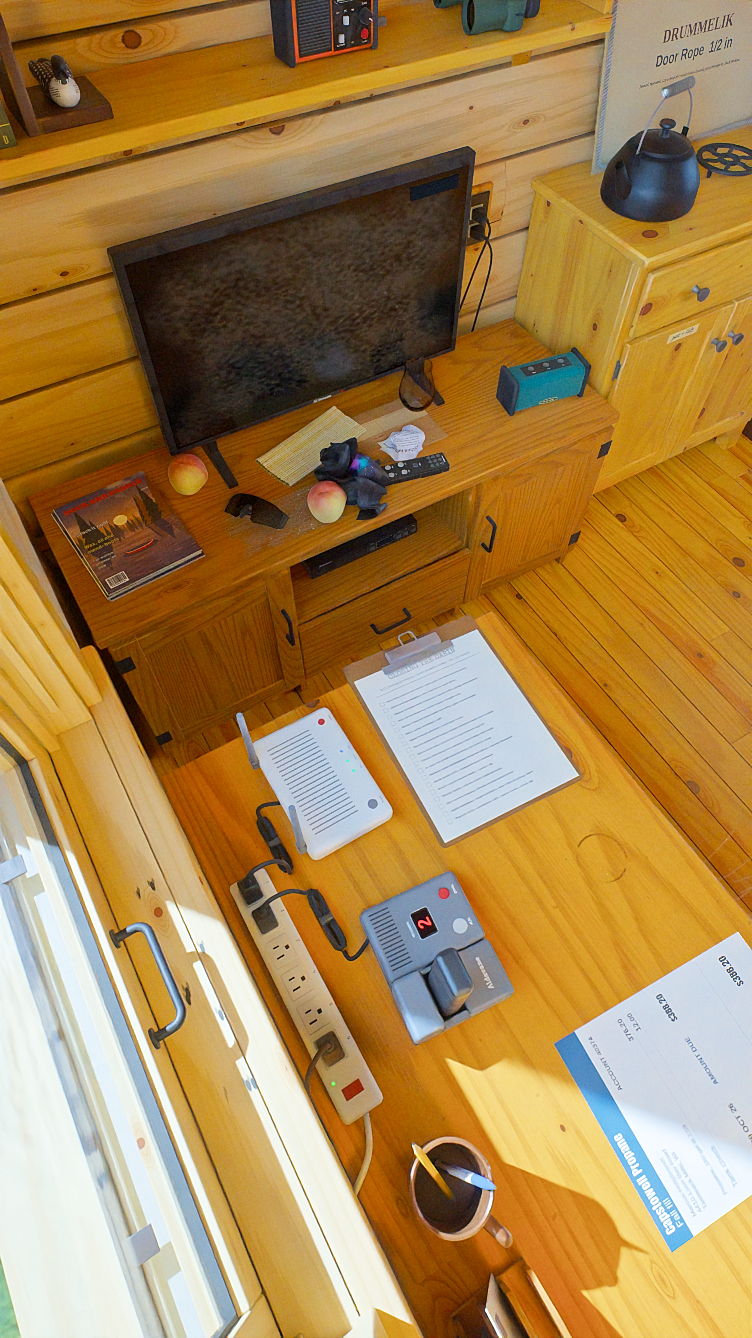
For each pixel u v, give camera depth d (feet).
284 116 4.500
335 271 4.742
